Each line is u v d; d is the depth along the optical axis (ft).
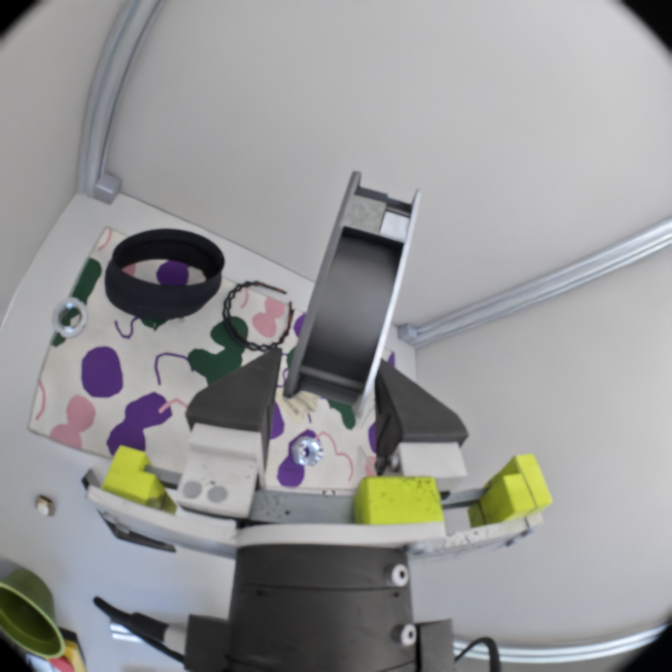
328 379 0.456
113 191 1.147
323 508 0.257
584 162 0.860
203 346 1.419
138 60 0.602
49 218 0.885
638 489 0.789
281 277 1.895
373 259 0.449
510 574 1.214
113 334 1.120
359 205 0.442
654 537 0.508
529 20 0.359
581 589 0.745
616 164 0.764
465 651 0.317
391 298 0.429
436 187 1.261
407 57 0.692
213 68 0.736
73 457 0.829
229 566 1.091
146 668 0.471
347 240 0.465
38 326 0.856
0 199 0.412
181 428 1.217
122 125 0.889
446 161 1.114
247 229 1.624
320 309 0.432
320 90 0.866
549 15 0.284
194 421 0.289
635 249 1.087
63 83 0.374
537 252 1.527
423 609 1.520
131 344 1.170
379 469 0.337
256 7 0.503
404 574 0.180
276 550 0.191
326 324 0.433
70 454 0.824
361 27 0.596
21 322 0.790
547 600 0.886
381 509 0.220
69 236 1.030
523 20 0.373
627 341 1.161
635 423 0.976
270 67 0.764
